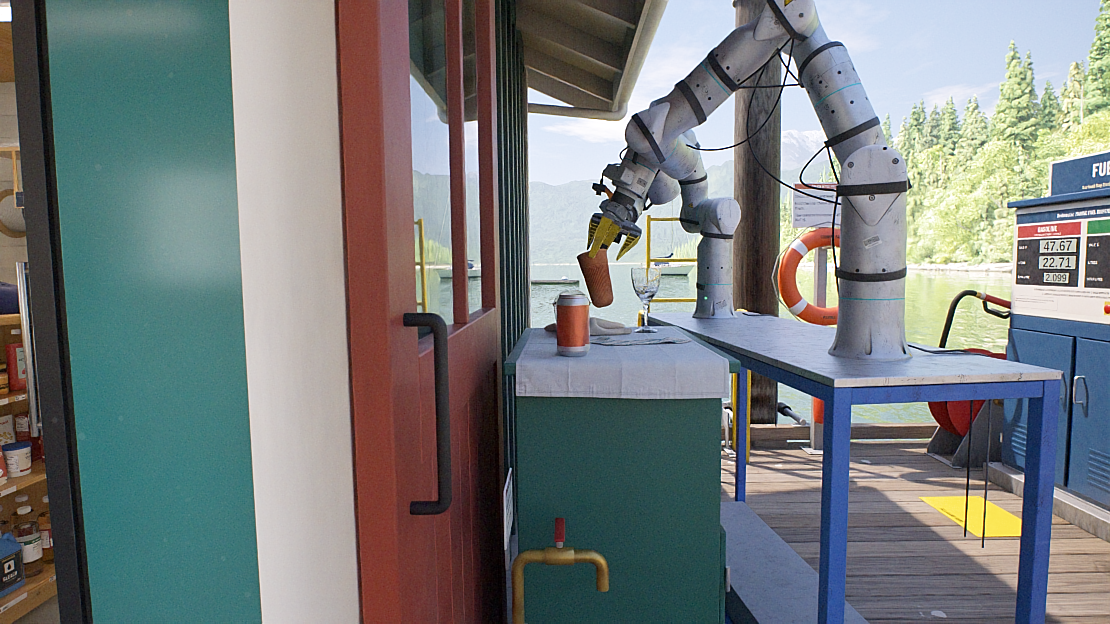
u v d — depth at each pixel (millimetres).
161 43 1054
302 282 649
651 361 1132
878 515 2883
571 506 1178
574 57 3561
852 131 1253
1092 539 2583
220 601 1135
